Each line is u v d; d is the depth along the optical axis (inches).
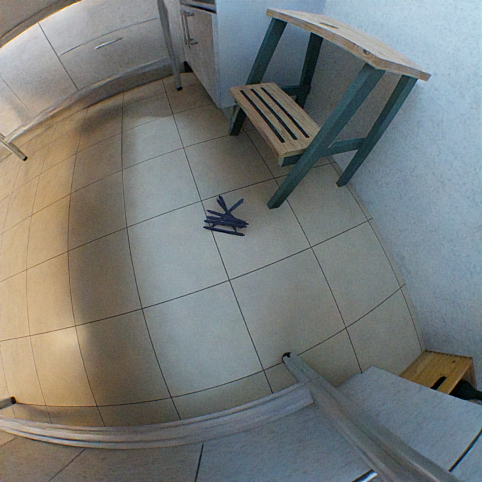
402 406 6.82
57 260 22.31
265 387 16.63
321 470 5.37
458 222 11.25
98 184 27.23
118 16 21.17
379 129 14.87
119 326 19.24
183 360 17.96
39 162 31.14
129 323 19.43
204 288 21.09
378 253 22.01
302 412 11.90
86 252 22.80
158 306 20.29
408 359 16.00
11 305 19.10
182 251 22.78
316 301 20.15
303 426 10.07
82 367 16.83
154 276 21.63
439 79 8.07
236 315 19.89
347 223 23.80
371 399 9.32
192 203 25.27
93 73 29.91
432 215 14.30
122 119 33.93
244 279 21.41
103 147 30.72
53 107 26.34
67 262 22.22
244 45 18.45
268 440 9.79
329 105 23.81
